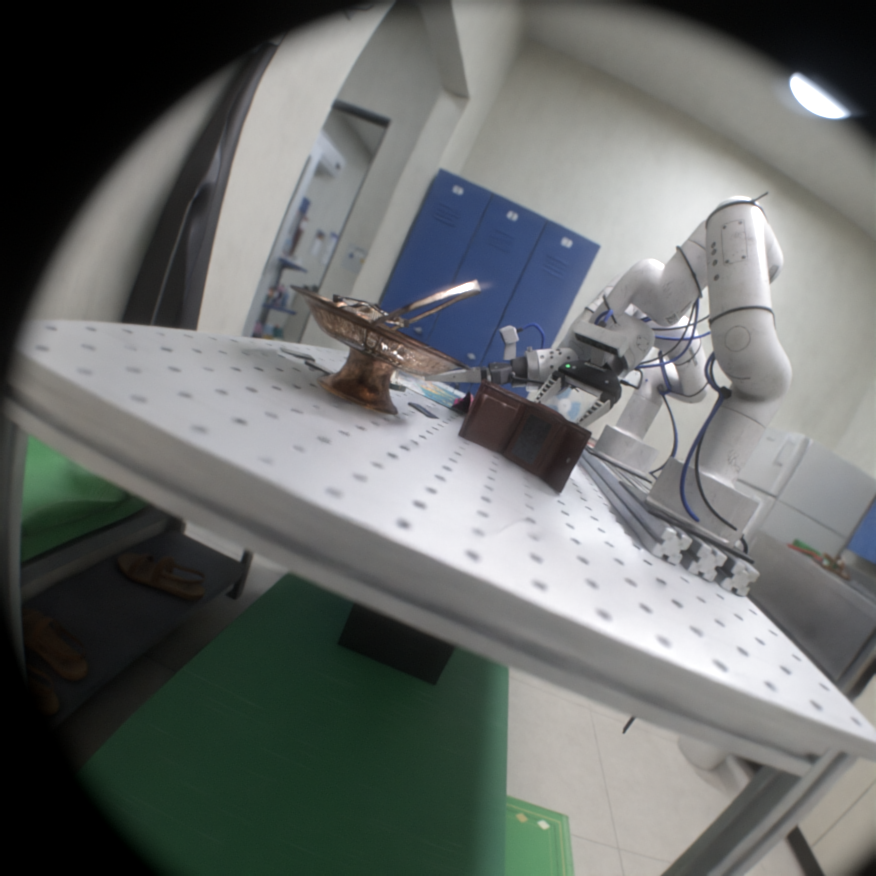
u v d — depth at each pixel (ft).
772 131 6.931
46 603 2.879
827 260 8.311
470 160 8.073
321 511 0.908
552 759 4.623
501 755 3.368
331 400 1.784
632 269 2.457
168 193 2.638
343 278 8.700
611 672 1.036
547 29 6.905
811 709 1.077
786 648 1.499
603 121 7.809
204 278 2.876
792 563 6.555
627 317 2.557
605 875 3.526
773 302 8.584
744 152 7.843
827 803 4.427
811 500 7.675
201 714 2.509
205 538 5.282
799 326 8.683
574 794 4.286
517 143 7.969
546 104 7.755
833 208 8.025
